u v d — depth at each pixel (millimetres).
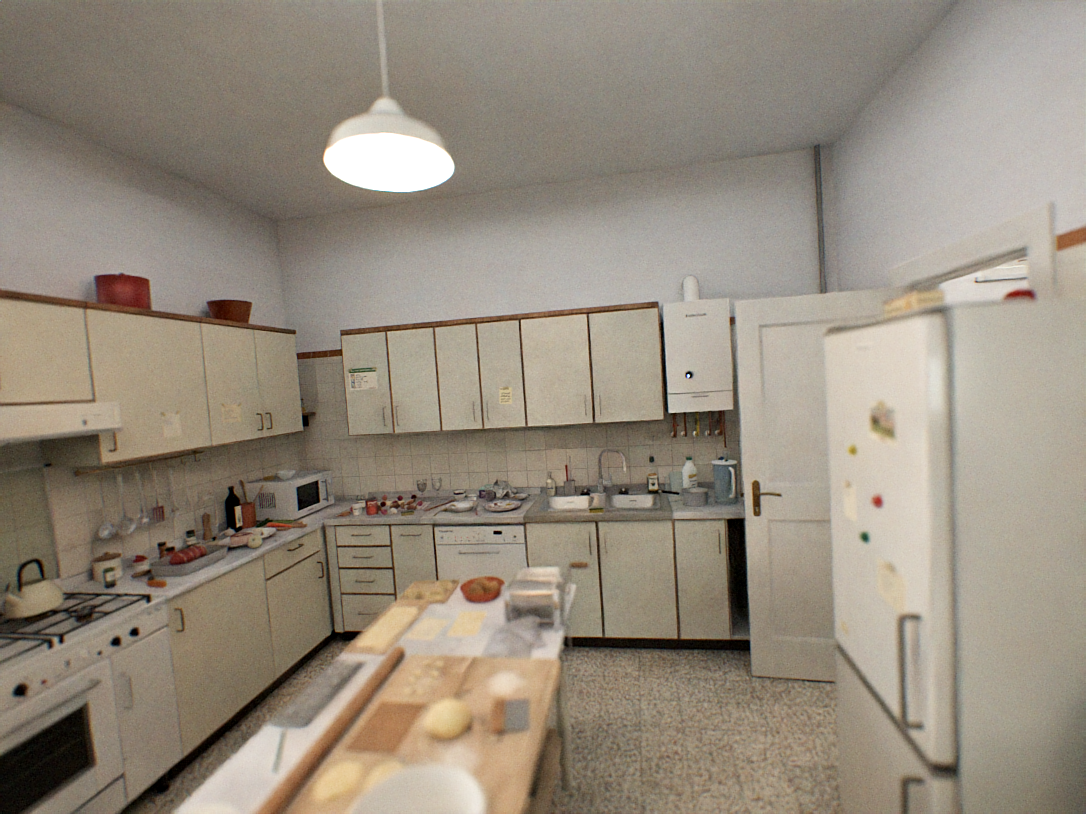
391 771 1072
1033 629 1126
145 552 2694
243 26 1856
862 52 2256
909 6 1974
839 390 1608
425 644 1668
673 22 1992
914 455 1193
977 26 1862
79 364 2134
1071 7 1469
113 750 1912
